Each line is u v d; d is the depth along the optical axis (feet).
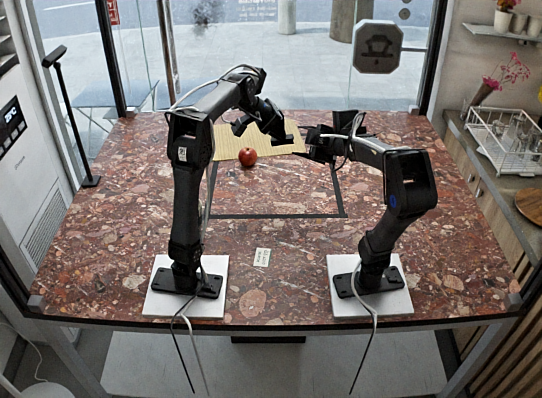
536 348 3.701
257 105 3.714
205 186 4.747
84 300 3.510
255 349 5.431
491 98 5.895
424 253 3.860
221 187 4.726
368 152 2.958
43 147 5.342
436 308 3.358
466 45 5.369
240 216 4.343
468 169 5.546
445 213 4.291
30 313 3.388
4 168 4.405
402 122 5.813
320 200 4.512
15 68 4.522
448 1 5.155
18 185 4.718
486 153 4.968
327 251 3.933
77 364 4.133
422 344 5.349
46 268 3.799
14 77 4.518
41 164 5.296
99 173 5.006
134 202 4.557
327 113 6.023
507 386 4.197
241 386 5.005
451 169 4.911
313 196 4.567
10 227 4.523
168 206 4.492
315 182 4.759
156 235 4.149
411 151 2.622
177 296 3.491
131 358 5.311
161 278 3.605
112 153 5.347
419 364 5.112
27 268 4.908
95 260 3.888
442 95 5.917
